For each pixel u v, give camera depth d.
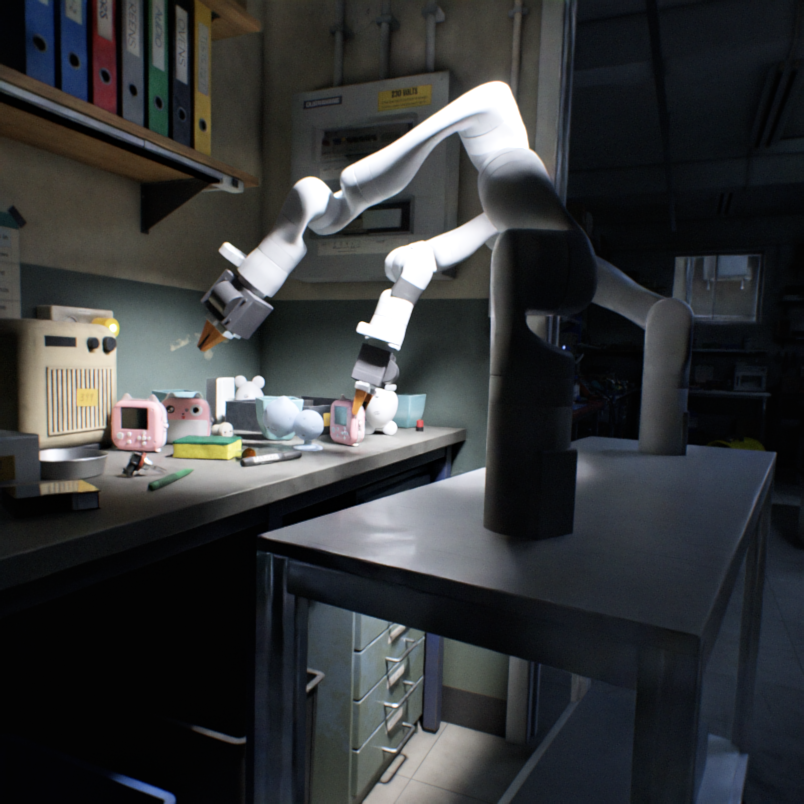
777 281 7.591
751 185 5.513
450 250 1.394
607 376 8.051
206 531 0.881
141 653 1.676
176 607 1.613
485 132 0.988
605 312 8.389
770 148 5.296
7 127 1.199
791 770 1.717
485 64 1.706
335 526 0.729
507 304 0.688
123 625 1.614
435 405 1.832
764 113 4.452
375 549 0.646
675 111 4.589
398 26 1.779
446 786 1.609
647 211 7.580
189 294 1.748
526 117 1.674
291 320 2.000
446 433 1.665
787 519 4.610
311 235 1.828
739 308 11.034
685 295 11.351
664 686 0.483
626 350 8.114
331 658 1.442
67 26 1.081
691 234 7.925
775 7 3.086
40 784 1.109
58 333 1.091
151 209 1.575
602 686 2.134
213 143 1.794
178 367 1.729
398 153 1.040
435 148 1.665
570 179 6.091
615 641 0.495
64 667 1.464
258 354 2.047
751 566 1.513
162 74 1.276
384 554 0.631
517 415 0.697
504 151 0.862
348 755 1.443
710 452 1.470
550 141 1.643
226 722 1.513
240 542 1.519
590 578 0.579
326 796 1.475
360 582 0.618
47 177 1.345
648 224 8.109
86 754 1.536
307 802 1.402
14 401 1.051
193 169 1.374
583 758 1.317
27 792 1.124
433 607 0.577
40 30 1.038
